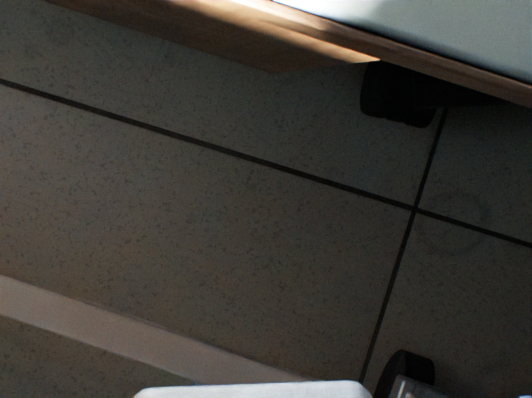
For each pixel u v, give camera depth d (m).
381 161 1.134
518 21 0.361
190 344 0.919
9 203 1.101
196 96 1.113
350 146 1.130
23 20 1.094
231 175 1.120
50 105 1.100
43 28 1.096
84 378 1.116
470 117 1.140
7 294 0.903
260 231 1.126
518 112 1.145
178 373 0.920
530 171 1.149
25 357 1.109
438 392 1.057
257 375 0.926
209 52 1.011
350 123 1.129
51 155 1.102
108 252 1.112
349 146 1.130
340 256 1.134
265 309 1.130
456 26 0.359
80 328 0.910
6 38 1.093
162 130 1.112
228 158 1.119
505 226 1.149
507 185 1.147
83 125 1.104
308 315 1.134
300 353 1.135
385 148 1.134
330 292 1.135
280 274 1.130
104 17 0.983
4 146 1.097
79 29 1.099
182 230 1.118
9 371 1.109
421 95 1.052
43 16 1.095
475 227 1.147
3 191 1.100
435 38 0.359
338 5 0.355
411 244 1.141
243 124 1.119
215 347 0.925
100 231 1.110
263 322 1.130
